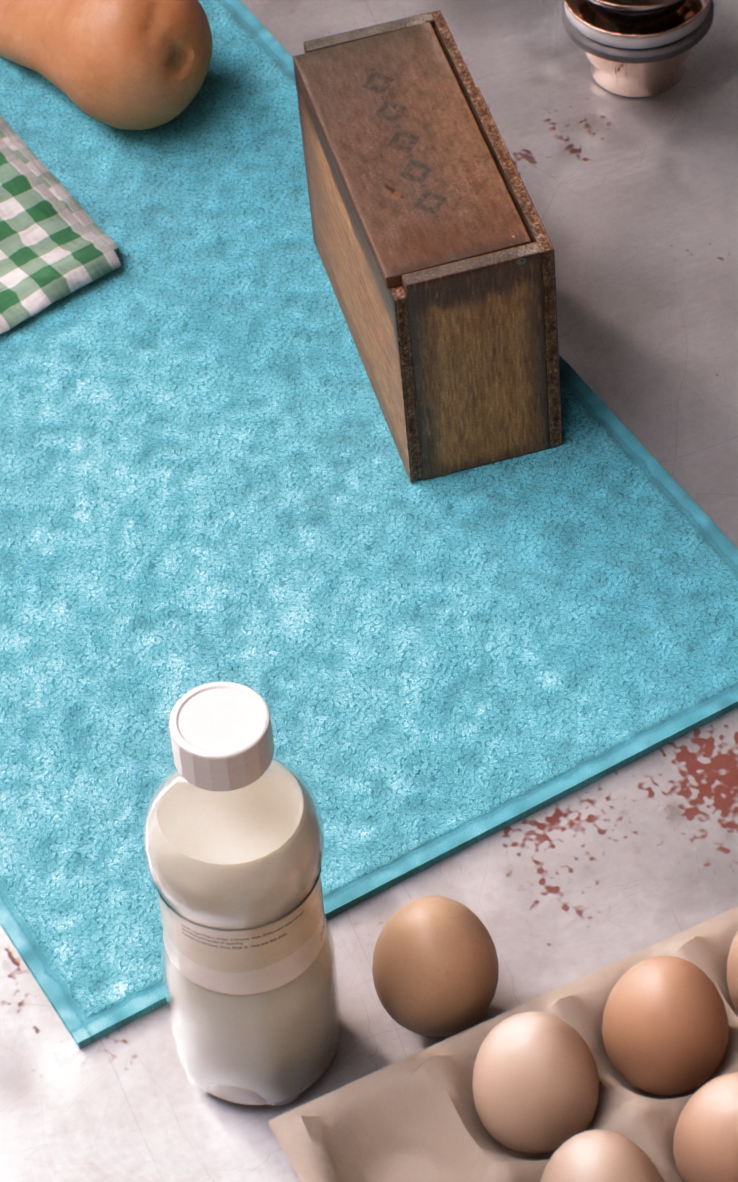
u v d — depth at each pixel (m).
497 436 1.349
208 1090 1.175
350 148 1.326
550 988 1.203
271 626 1.314
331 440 1.374
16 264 1.445
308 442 1.375
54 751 1.281
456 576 1.324
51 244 1.451
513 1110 1.126
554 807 1.254
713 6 1.485
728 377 1.388
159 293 1.435
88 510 1.359
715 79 1.504
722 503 1.344
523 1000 1.200
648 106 1.496
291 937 1.115
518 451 1.359
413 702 1.285
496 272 1.283
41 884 1.242
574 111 1.497
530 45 1.527
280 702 1.289
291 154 1.485
